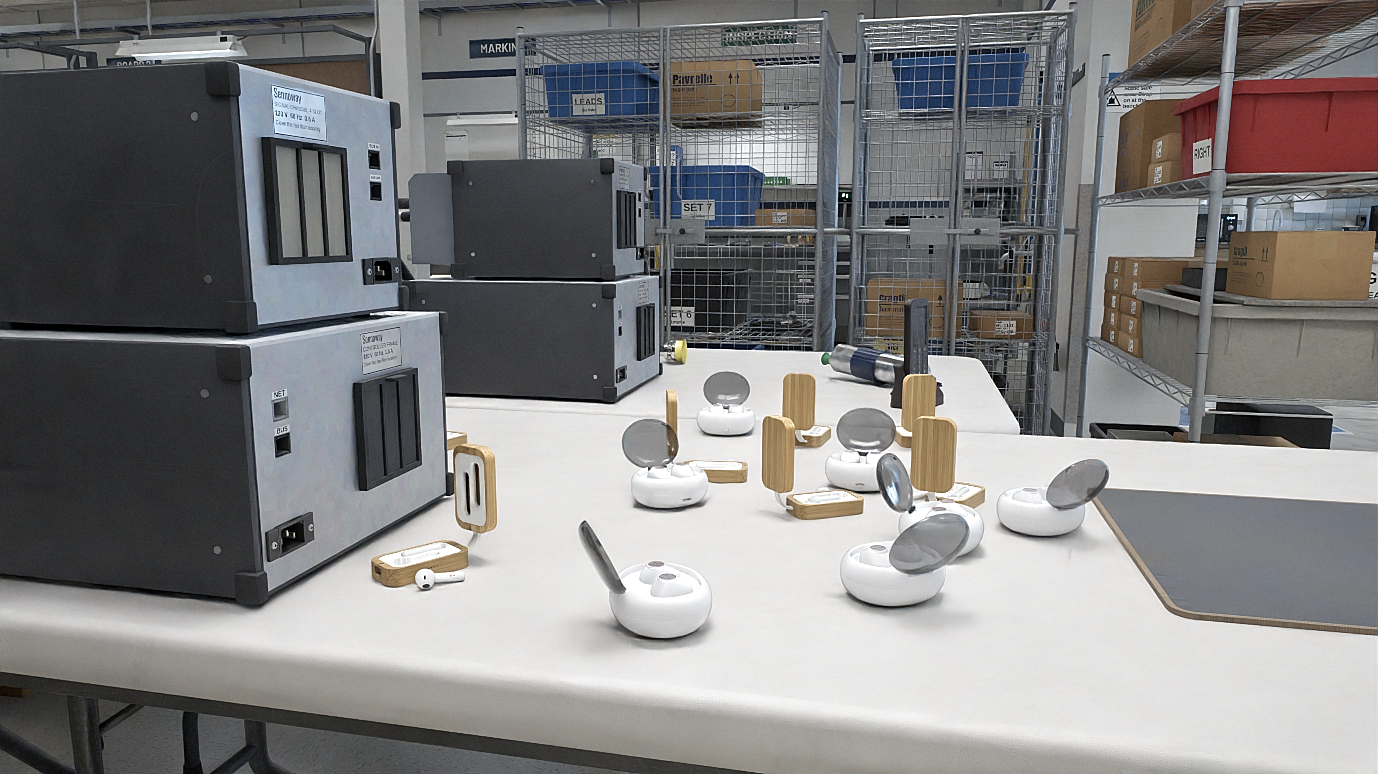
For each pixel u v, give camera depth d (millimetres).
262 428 618
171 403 611
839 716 490
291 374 645
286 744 1823
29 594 648
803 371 1708
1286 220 8818
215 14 7990
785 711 496
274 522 633
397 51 4652
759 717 498
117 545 640
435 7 7533
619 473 978
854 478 894
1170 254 4227
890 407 1353
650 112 3708
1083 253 4309
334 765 1751
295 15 7822
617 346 1383
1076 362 4390
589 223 1370
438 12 7741
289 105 656
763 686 517
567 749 571
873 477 891
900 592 612
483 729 542
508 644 570
